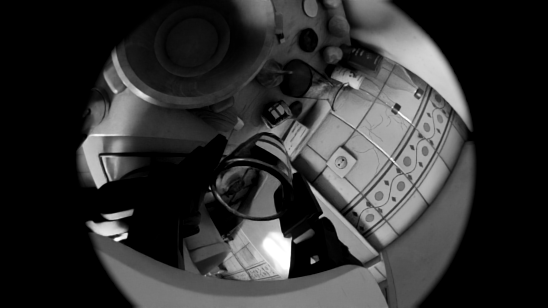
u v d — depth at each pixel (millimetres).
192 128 168
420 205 178
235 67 97
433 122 137
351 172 330
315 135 397
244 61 91
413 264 90
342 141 343
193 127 168
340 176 344
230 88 89
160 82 56
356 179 320
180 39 53
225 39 82
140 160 128
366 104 283
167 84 65
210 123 156
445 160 116
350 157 323
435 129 136
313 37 149
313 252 53
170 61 64
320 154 390
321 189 389
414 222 183
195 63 89
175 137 152
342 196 346
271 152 60
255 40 75
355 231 293
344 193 343
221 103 97
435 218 106
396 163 240
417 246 116
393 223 234
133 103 67
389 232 238
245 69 89
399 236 209
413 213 192
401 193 227
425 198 168
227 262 873
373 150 285
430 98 125
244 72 89
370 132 287
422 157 180
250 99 209
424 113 156
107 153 58
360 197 310
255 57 83
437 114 119
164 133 132
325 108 348
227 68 101
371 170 291
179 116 136
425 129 164
